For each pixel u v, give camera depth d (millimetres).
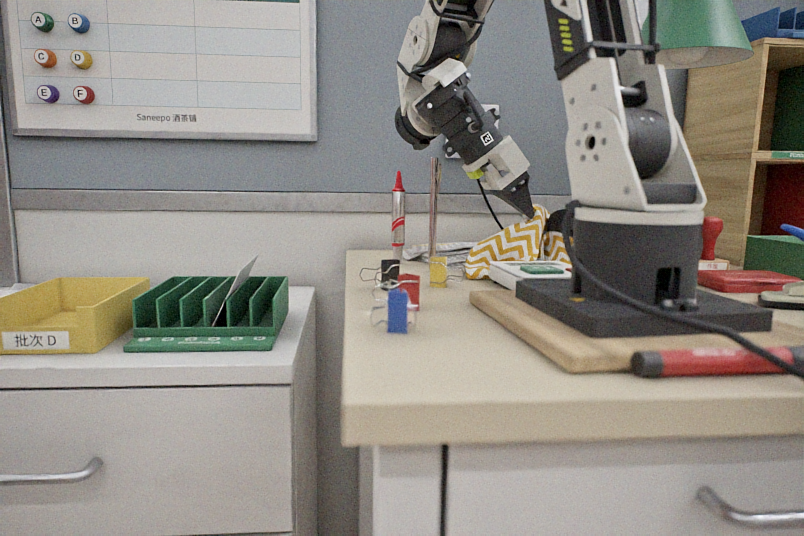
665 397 329
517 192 723
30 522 567
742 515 340
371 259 843
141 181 914
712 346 383
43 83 867
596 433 328
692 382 352
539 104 948
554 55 492
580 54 465
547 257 746
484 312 518
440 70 681
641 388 341
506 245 734
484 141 698
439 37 687
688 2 647
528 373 364
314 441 931
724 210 859
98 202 911
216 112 895
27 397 547
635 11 492
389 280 610
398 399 318
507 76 936
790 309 555
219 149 916
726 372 362
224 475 577
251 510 585
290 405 571
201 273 948
